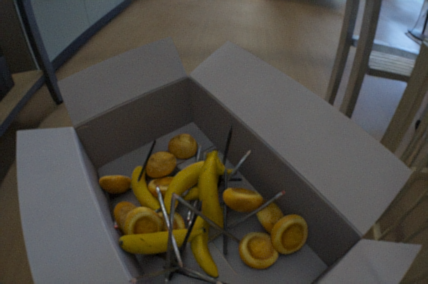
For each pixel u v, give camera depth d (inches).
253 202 16.77
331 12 56.65
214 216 17.97
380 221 18.71
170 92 24.08
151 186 20.55
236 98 20.33
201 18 51.80
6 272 15.75
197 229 17.51
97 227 13.23
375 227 17.09
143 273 16.48
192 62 37.97
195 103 25.46
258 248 16.99
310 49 40.49
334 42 43.00
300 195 16.37
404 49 18.21
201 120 26.07
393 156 13.22
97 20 48.95
